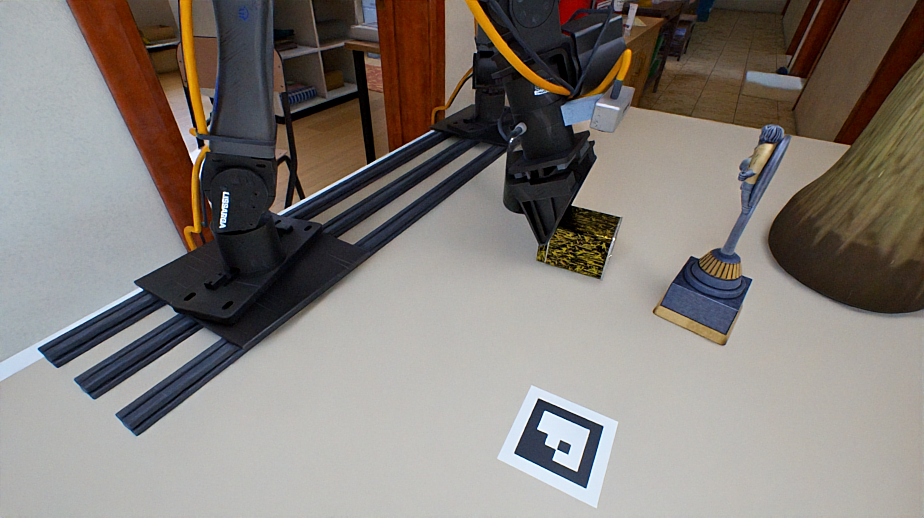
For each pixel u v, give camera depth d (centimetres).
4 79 57.1
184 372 39.1
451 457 35.2
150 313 47.4
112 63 65.4
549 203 50.2
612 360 43.8
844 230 48.8
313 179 250.5
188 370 39.4
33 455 34.6
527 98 45.2
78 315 74.2
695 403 39.9
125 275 78.7
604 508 32.3
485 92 86.5
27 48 58.0
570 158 45.5
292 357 43.1
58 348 40.8
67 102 63.4
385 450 35.6
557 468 34.7
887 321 49.3
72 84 63.2
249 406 38.6
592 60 44.0
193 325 45.2
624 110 44.1
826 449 36.6
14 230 63.1
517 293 51.7
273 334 45.5
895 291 47.3
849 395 41.0
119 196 73.5
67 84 62.8
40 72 59.9
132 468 33.9
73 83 63.3
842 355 45.0
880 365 44.1
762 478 34.4
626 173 79.3
